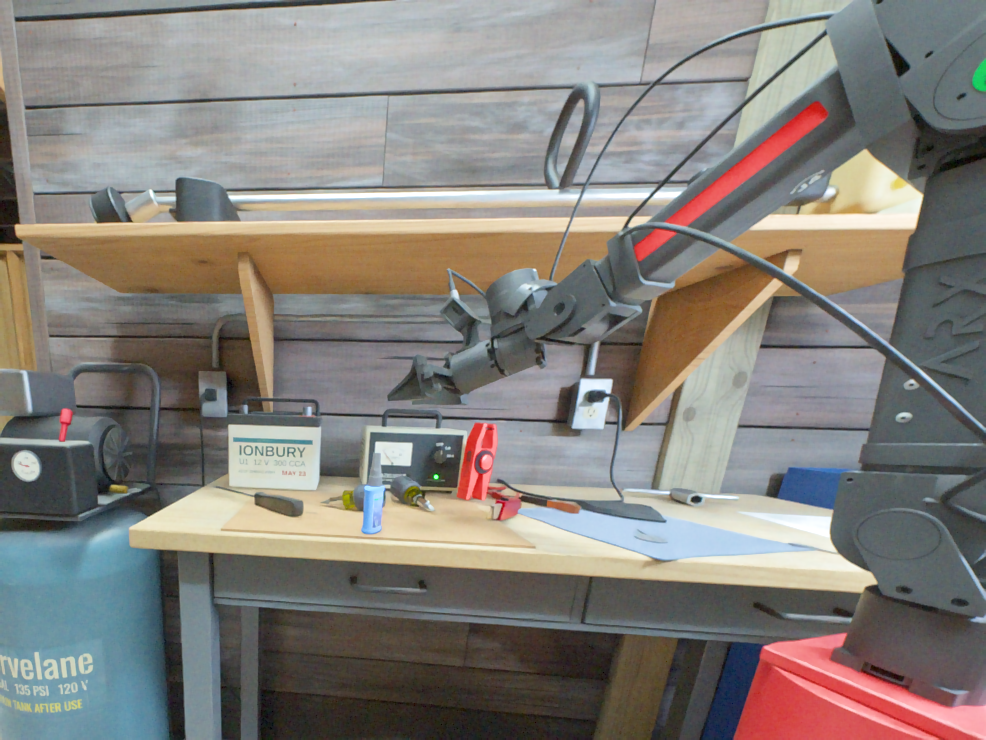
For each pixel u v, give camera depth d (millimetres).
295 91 929
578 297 442
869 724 269
